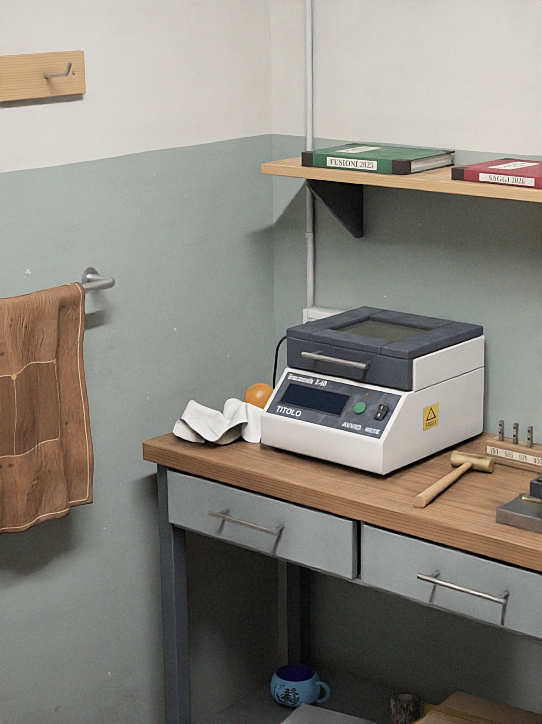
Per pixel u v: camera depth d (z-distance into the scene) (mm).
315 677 3345
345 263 3300
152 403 3208
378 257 3238
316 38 3227
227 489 2970
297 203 3354
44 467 2893
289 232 3386
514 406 3088
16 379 2779
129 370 3140
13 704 3042
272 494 2887
